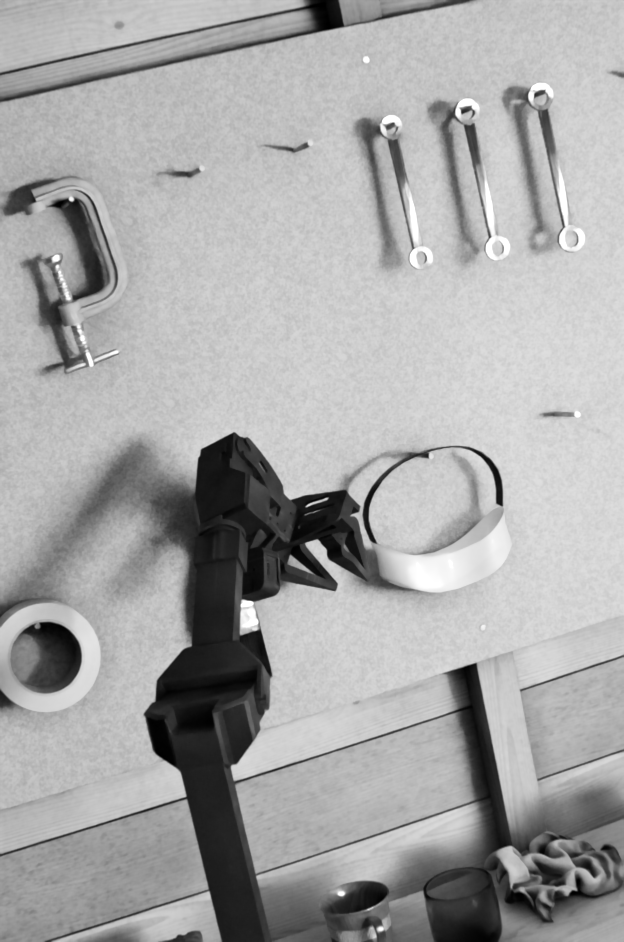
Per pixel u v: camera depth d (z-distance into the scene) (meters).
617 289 2.082
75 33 1.924
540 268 2.050
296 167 1.950
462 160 2.004
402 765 2.165
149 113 1.894
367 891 2.021
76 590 1.947
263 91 1.926
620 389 2.102
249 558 1.819
